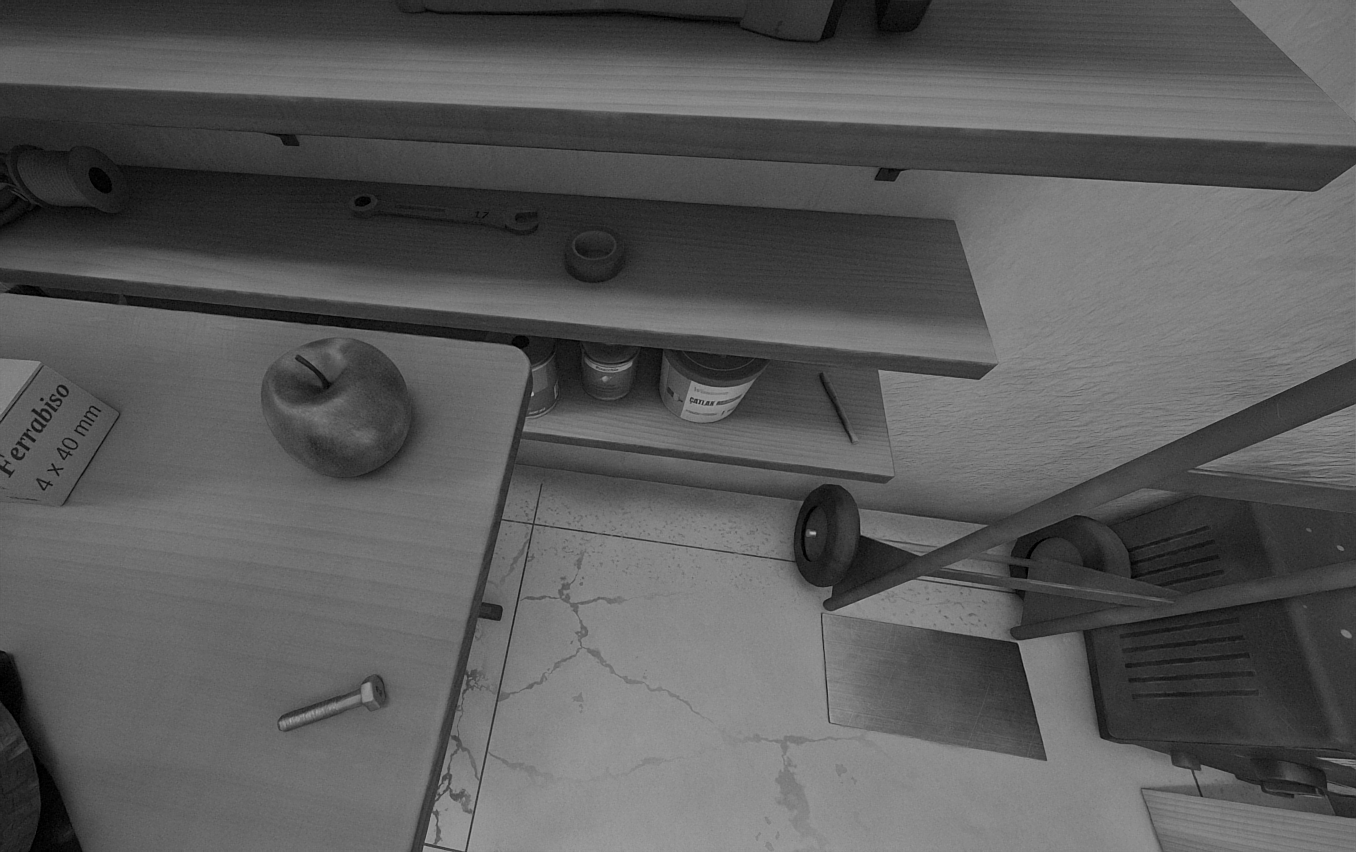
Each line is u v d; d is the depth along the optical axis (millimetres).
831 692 848
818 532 868
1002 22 281
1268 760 638
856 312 409
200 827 193
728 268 439
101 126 520
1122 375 592
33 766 195
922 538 974
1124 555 746
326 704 203
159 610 233
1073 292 506
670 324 410
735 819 774
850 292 419
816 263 437
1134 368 580
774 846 757
